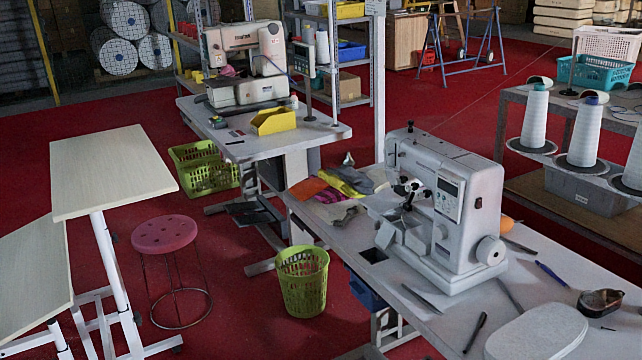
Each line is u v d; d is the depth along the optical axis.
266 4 5.943
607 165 1.154
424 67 6.127
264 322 2.250
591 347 1.024
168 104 5.725
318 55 2.324
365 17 4.759
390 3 6.833
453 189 1.114
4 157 4.426
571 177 2.647
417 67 6.718
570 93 2.560
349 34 9.678
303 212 1.640
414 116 4.830
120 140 1.560
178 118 5.198
